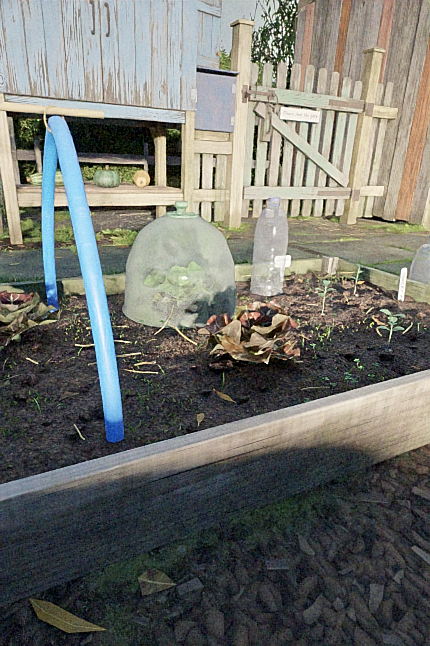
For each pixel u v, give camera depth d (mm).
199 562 511
